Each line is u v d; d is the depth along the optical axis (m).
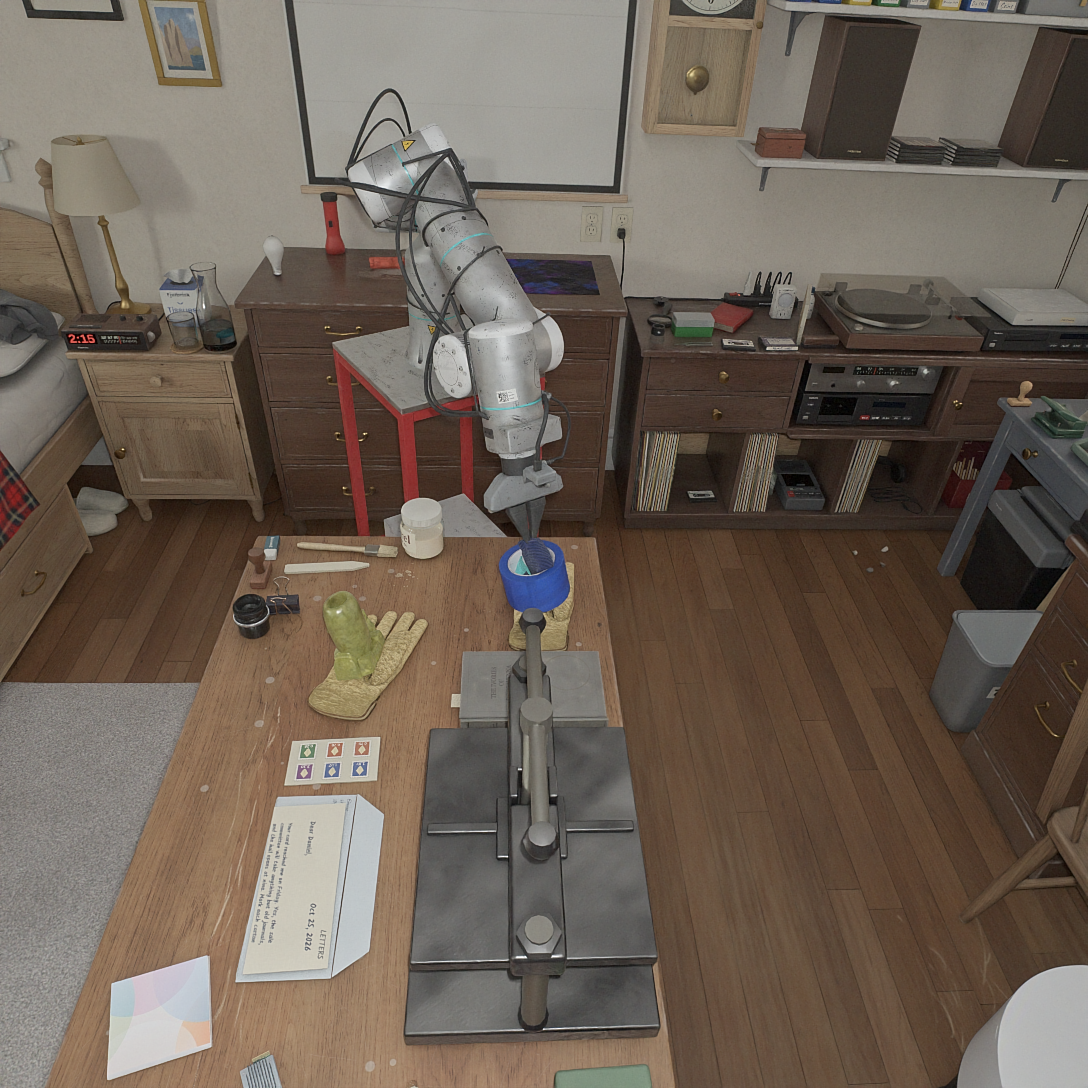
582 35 2.294
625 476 2.816
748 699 2.310
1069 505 2.160
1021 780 1.943
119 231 2.587
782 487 2.923
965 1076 1.214
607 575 2.717
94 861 1.833
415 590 1.419
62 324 2.700
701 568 2.766
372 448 2.586
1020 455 2.368
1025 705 1.931
